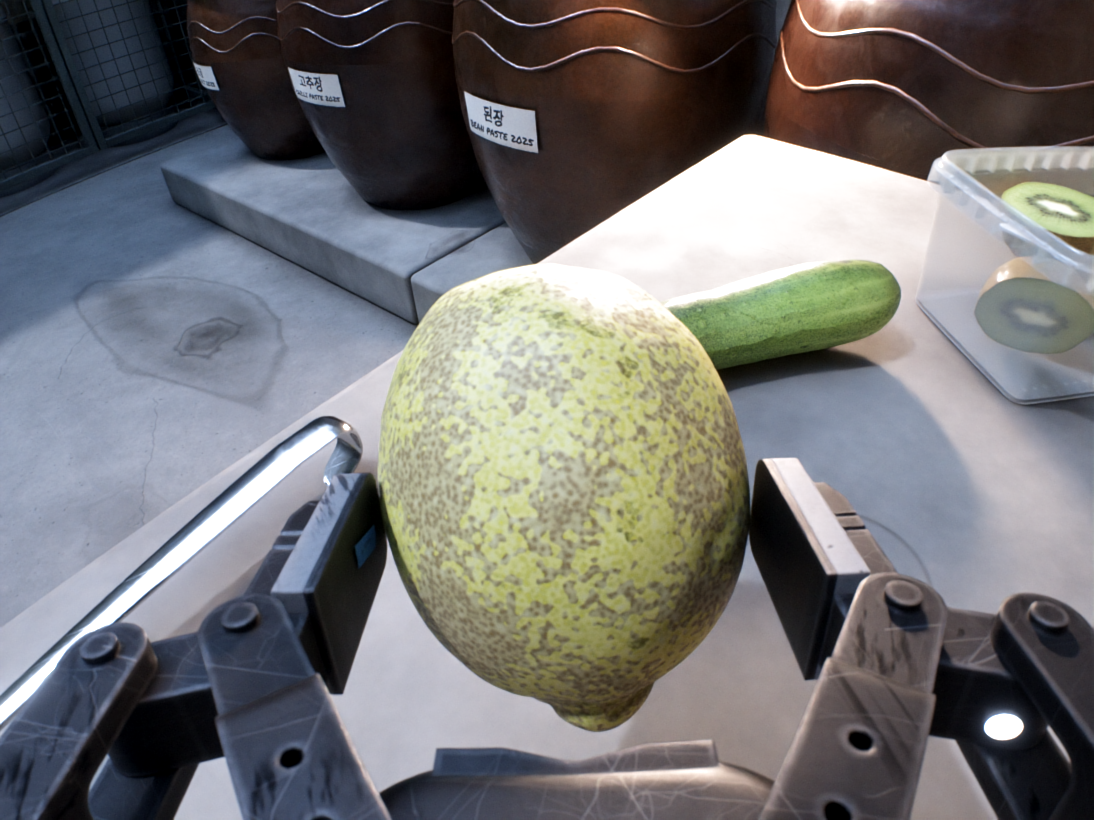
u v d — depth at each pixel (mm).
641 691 126
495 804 64
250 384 1161
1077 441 293
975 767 86
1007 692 80
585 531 104
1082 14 468
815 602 98
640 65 792
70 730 70
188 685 83
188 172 1624
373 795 59
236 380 1171
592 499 104
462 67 922
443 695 217
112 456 1037
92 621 210
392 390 129
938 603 85
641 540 105
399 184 1306
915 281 398
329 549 104
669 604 108
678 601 109
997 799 80
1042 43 486
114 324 1327
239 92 1453
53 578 860
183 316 1336
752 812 62
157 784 85
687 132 865
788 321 315
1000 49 503
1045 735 85
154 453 1039
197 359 1223
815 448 296
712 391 121
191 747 86
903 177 515
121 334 1298
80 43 1895
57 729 71
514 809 64
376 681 221
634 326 119
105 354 1249
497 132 916
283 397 1132
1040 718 80
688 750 70
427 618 122
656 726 208
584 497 104
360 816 57
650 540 105
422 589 117
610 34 773
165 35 2271
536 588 105
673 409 113
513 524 105
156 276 1467
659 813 62
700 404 118
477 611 109
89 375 1200
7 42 1736
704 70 813
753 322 313
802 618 104
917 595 85
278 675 79
